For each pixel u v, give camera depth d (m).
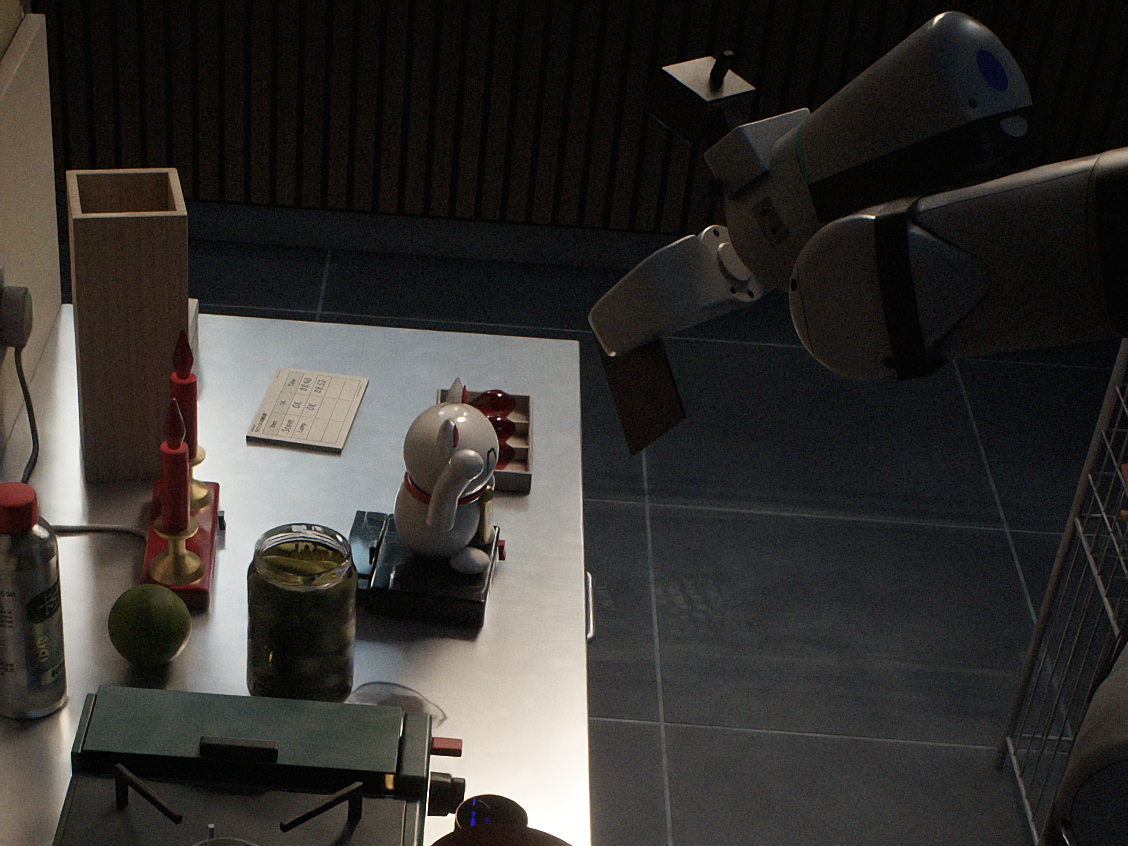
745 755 3.063
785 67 3.932
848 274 1.251
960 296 1.215
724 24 3.885
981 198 1.213
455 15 3.905
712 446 3.741
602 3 3.885
